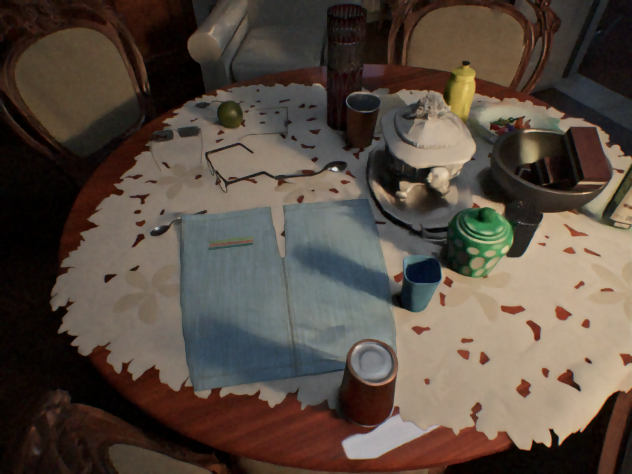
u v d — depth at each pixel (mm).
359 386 587
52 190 2281
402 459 628
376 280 849
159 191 1051
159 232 951
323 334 767
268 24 2752
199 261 890
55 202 2214
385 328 774
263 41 2510
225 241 928
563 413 666
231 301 820
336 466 625
